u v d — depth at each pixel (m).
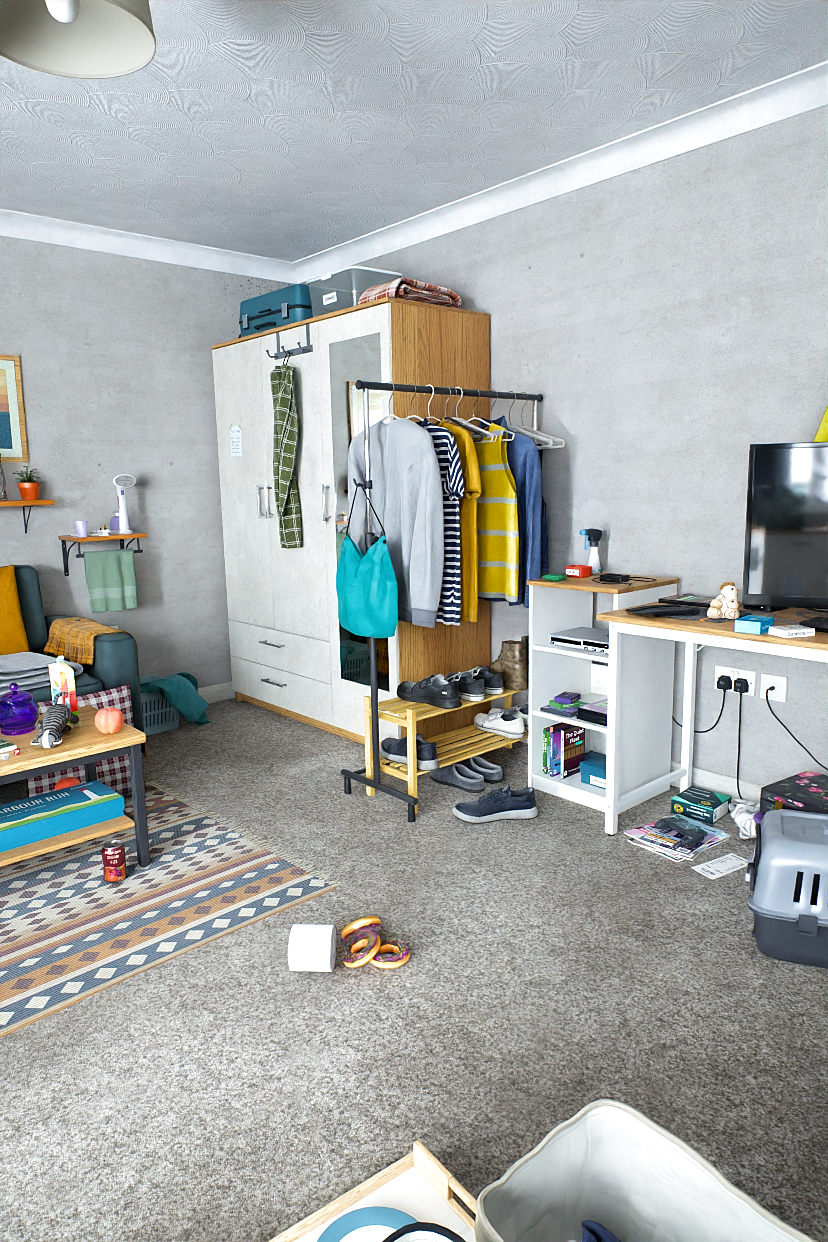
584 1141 1.083
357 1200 1.323
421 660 3.459
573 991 1.893
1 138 2.744
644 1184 1.072
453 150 2.930
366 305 3.212
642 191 2.913
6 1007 1.874
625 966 1.985
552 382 3.313
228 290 4.245
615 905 2.266
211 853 2.630
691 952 2.037
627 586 2.778
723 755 2.963
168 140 2.790
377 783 2.967
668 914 2.214
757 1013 1.802
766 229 2.613
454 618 2.848
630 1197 1.092
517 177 3.208
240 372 3.972
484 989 1.908
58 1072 1.669
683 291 2.847
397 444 2.762
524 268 3.344
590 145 2.913
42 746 2.334
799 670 2.717
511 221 3.362
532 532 3.033
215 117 2.622
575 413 3.249
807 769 2.740
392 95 2.499
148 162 2.976
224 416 4.139
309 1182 1.394
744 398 2.736
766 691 2.745
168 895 2.367
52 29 1.568
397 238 3.847
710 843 2.602
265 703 4.300
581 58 2.302
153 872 2.510
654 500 3.037
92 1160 1.450
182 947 2.103
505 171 3.143
